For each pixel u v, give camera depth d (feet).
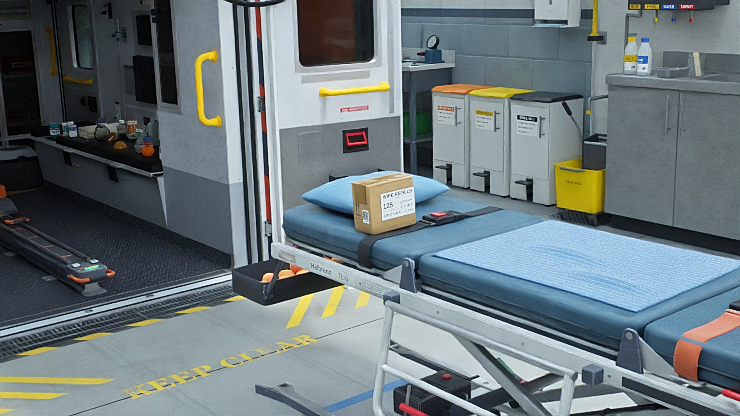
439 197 9.117
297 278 9.287
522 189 20.008
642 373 5.637
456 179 21.548
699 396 5.326
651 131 16.494
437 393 6.737
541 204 19.775
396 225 7.917
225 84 14.968
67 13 24.006
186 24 15.615
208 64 15.260
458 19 22.298
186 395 10.957
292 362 11.835
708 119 15.583
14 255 16.967
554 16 19.295
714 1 16.380
